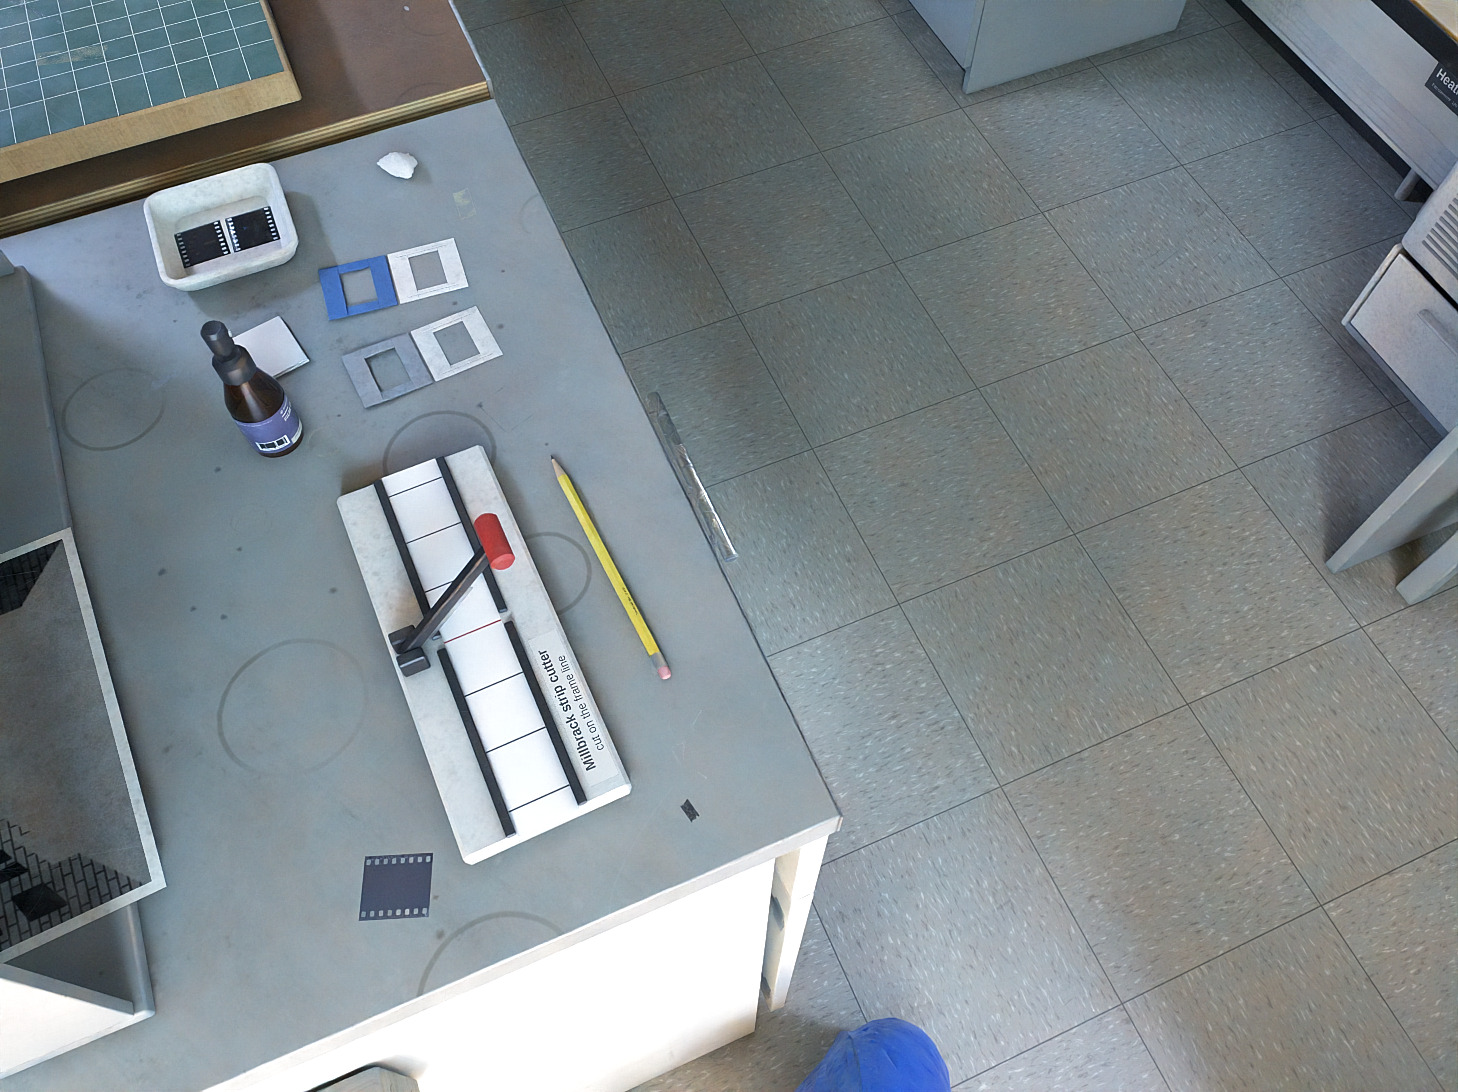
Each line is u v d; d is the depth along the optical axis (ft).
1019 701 5.381
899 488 5.960
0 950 1.990
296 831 2.129
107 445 2.555
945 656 5.495
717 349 6.415
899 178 7.057
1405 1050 4.637
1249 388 6.259
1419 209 6.902
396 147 3.012
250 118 3.069
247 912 2.058
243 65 2.975
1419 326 5.741
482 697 2.207
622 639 2.316
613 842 2.115
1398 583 5.671
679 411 6.209
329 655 2.303
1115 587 5.670
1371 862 5.005
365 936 2.036
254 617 2.345
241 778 2.179
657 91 7.456
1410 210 6.898
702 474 6.010
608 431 2.565
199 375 2.649
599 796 2.111
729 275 6.681
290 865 2.098
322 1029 1.962
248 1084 1.990
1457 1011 4.708
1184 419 6.161
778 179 7.060
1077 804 5.139
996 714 5.350
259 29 3.045
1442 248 5.527
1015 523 5.853
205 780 2.178
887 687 5.420
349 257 2.824
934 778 5.202
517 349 2.680
